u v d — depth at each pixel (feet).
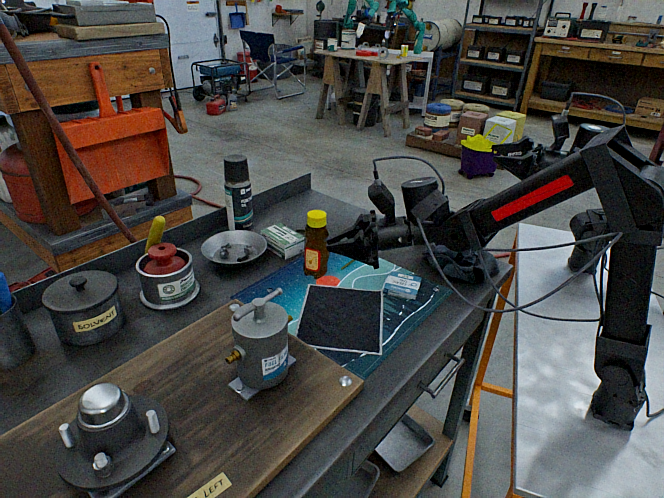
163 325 2.774
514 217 2.180
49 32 5.238
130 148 5.647
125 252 3.228
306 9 25.293
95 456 1.698
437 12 20.629
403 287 3.076
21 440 2.005
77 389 2.335
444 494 4.757
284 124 16.478
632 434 2.244
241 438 2.039
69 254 5.524
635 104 17.070
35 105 4.684
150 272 2.863
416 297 3.067
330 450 2.067
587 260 3.410
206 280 3.192
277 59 19.833
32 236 5.730
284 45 22.984
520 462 2.099
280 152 13.855
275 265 3.377
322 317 2.858
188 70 20.862
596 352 2.173
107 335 2.650
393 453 4.281
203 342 2.566
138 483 1.849
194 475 1.884
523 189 2.099
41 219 5.689
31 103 4.650
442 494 4.757
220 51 21.987
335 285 3.166
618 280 1.995
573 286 3.329
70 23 4.791
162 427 1.933
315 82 23.160
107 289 2.626
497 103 18.919
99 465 1.697
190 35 20.328
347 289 3.120
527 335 2.856
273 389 2.285
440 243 2.467
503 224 2.230
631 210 1.808
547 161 3.142
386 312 2.923
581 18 16.790
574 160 1.918
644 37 15.751
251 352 2.115
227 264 3.207
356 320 2.839
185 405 2.188
